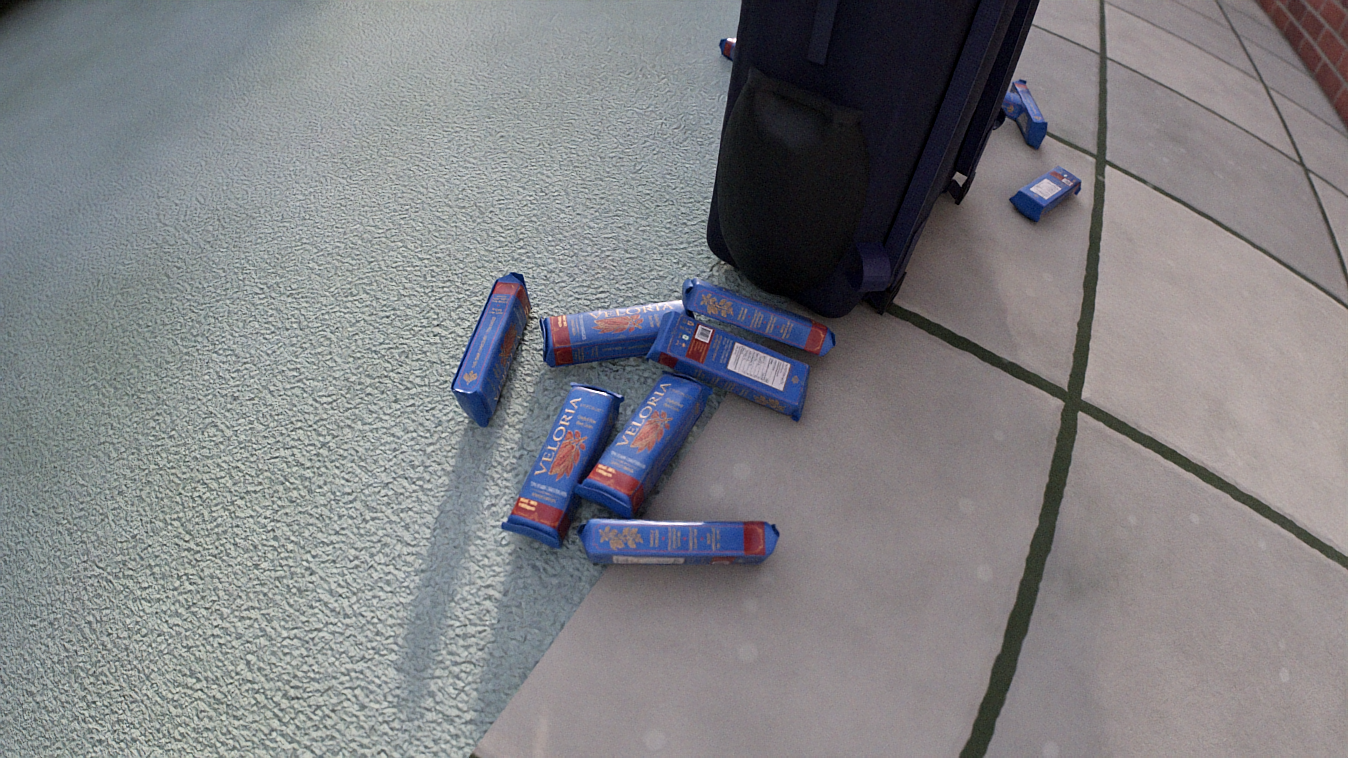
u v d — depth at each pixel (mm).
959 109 352
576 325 461
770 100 371
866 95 338
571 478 390
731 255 493
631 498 374
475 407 420
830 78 351
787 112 368
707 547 354
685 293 436
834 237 412
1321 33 1119
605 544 353
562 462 396
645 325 462
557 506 378
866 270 409
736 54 389
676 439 410
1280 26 1396
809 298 482
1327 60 1078
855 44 320
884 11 297
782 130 371
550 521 372
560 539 380
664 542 354
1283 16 1380
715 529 358
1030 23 420
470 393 410
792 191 389
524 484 389
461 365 432
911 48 310
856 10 308
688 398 424
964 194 596
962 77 340
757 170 395
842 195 385
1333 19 1054
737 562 372
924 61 314
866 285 414
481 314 457
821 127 357
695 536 356
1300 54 1239
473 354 434
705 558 361
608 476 381
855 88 338
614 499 371
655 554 352
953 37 308
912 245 449
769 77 362
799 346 449
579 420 414
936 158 378
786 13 335
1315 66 1143
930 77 323
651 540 354
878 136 358
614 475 381
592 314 469
